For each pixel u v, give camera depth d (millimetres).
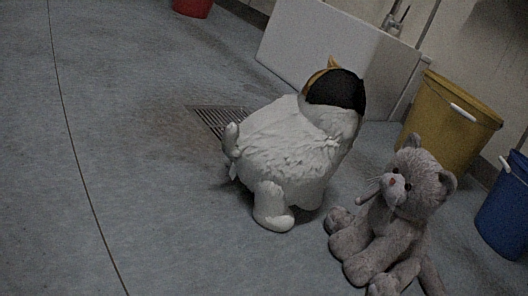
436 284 493
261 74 1204
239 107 880
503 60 1036
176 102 771
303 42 1148
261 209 513
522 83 985
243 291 401
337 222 549
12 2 989
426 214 438
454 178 406
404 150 473
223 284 400
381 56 1010
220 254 441
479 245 731
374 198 519
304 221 574
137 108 680
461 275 591
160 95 771
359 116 513
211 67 1072
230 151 510
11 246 298
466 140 848
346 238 509
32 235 328
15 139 442
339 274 489
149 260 385
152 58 956
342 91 494
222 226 490
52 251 327
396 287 436
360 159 892
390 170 474
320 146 495
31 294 267
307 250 512
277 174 489
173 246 421
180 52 1093
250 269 438
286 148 495
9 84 553
